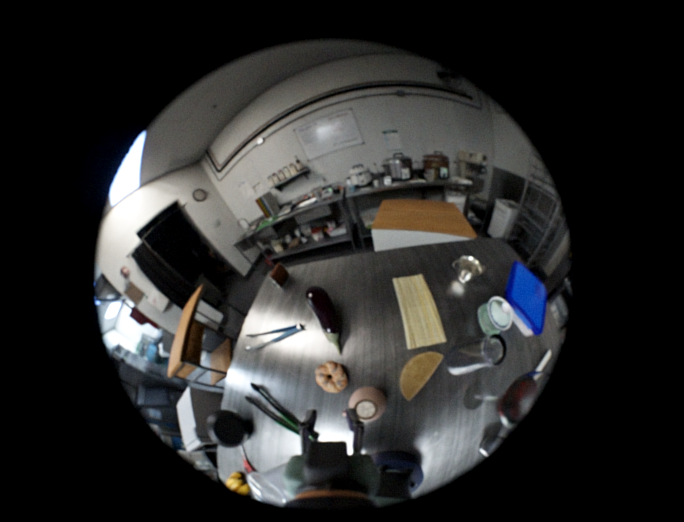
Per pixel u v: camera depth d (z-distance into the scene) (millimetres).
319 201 1446
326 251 2216
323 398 240
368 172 1225
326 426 178
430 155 851
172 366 296
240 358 391
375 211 2060
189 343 493
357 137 1111
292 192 1914
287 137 1128
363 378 254
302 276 606
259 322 499
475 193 916
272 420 200
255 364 359
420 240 709
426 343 244
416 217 753
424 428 102
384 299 387
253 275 2681
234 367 364
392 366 250
